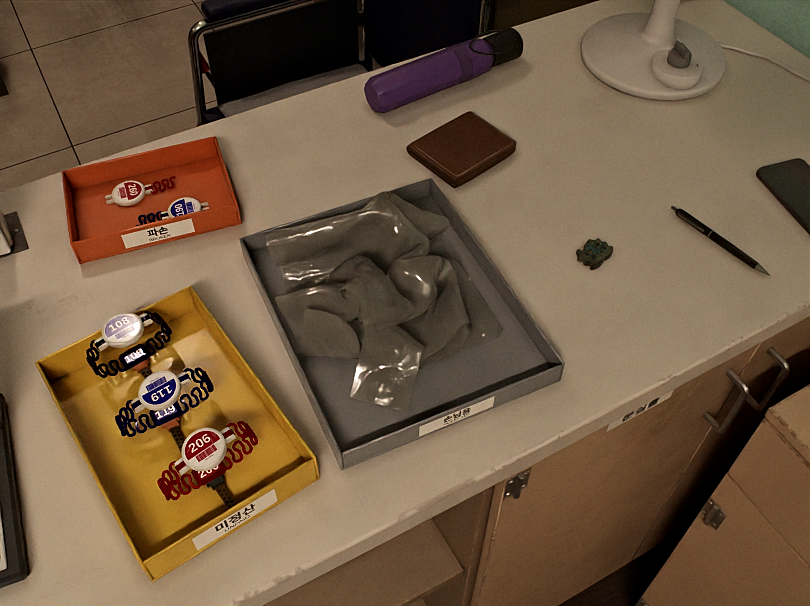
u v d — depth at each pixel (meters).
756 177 1.003
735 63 1.162
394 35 1.617
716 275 0.898
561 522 1.076
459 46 1.092
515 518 0.962
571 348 0.832
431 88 1.078
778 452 0.906
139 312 0.811
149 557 0.648
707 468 1.288
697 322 0.855
